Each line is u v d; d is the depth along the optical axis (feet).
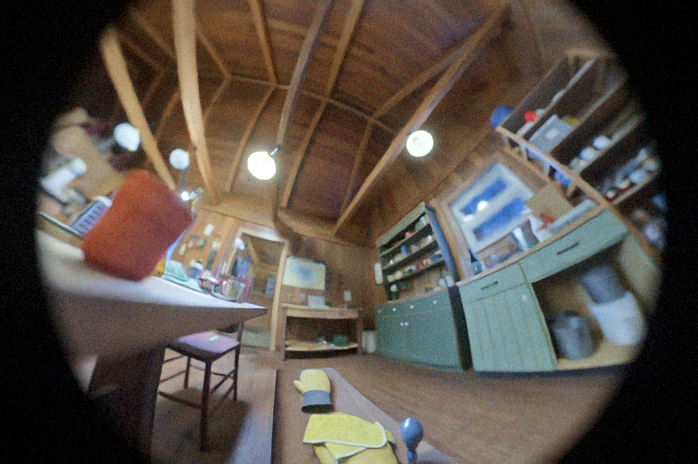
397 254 8.092
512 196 2.912
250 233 7.519
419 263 6.360
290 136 9.015
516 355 0.930
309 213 10.773
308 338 5.765
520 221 2.519
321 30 1.635
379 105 8.552
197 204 6.140
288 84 7.313
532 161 2.027
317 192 10.716
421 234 6.306
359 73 5.634
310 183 10.390
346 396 0.778
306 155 9.814
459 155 5.040
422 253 6.078
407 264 7.107
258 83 6.630
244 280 2.857
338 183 11.148
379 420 0.430
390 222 9.528
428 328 3.360
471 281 2.614
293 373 1.179
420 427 0.218
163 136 4.066
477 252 3.687
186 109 2.173
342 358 4.683
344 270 9.371
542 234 1.279
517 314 1.311
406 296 6.411
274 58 4.469
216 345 1.216
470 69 2.700
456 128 5.215
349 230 11.678
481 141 3.882
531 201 1.859
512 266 1.763
